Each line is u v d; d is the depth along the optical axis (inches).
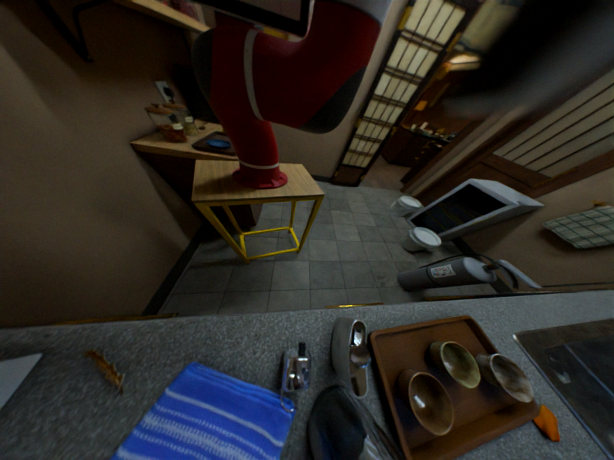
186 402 6.71
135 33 22.54
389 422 7.89
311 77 9.01
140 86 24.03
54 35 15.35
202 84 10.39
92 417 6.26
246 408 6.85
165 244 32.48
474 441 7.53
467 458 7.59
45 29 14.79
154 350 7.93
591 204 40.99
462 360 9.68
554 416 9.18
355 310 11.53
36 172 15.16
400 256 59.74
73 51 16.72
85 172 18.74
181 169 28.02
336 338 9.26
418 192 96.95
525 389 8.90
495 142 63.23
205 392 6.93
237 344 8.78
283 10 8.97
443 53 42.33
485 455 7.78
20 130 14.04
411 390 8.65
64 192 17.18
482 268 32.11
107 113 20.26
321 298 41.80
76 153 17.79
